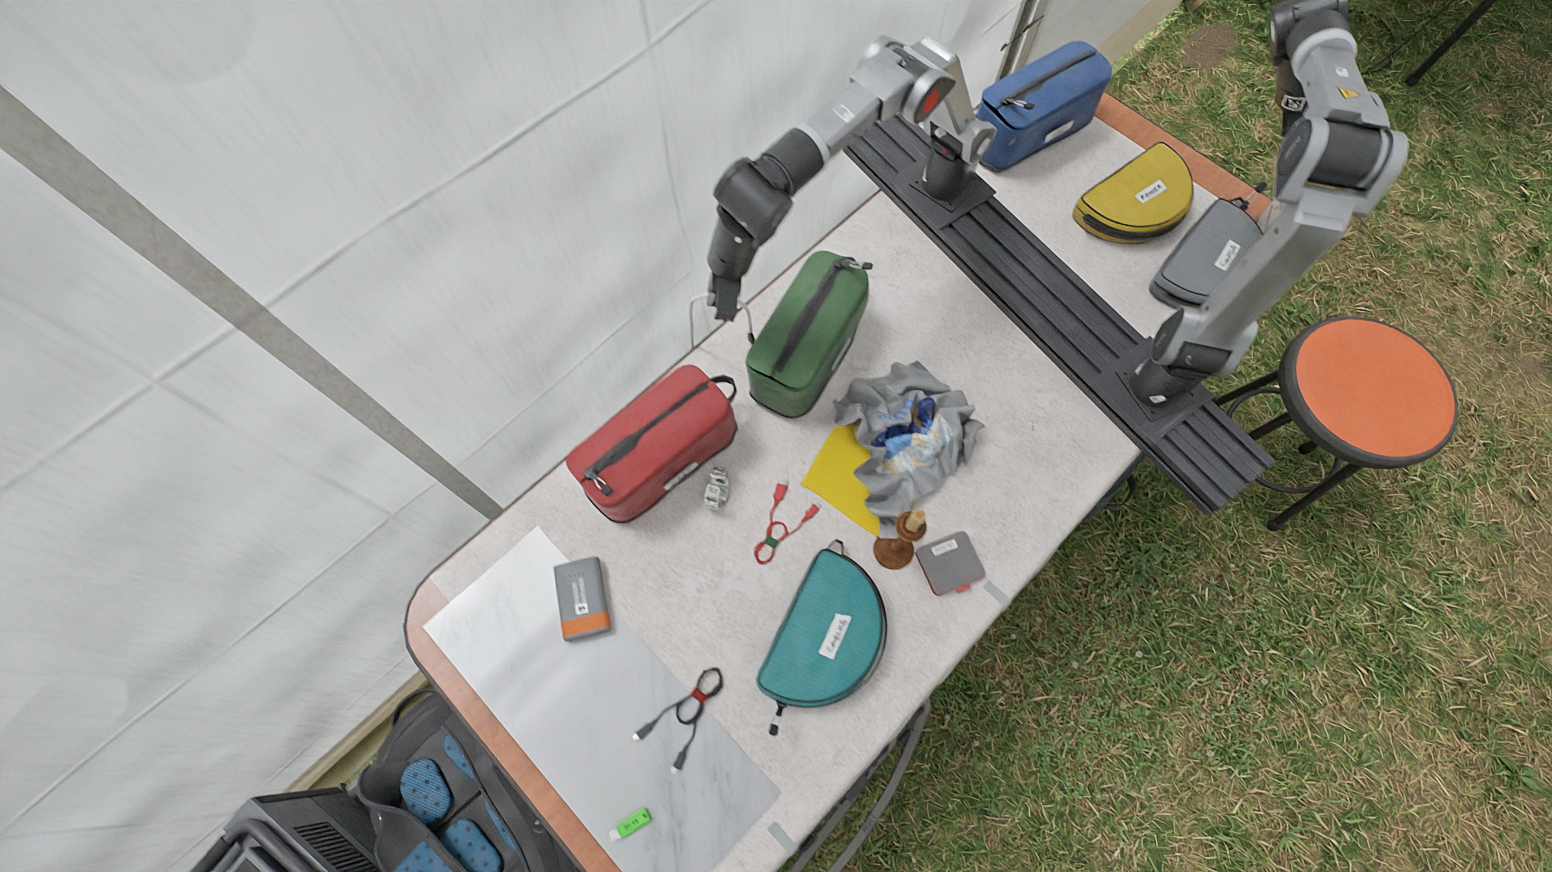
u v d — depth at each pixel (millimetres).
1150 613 1752
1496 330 2047
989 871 1568
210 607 980
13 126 502
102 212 575
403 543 1219
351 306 814
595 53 823
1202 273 1180
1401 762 1645
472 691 998
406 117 708
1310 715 1681
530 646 1016
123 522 788
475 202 840
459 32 691
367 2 613
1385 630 1750
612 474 983
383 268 812
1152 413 1096
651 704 989
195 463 804
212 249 658
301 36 596
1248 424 1930
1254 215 1285
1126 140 1345
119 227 591
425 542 1268
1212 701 1678
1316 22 839
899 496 1077
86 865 1177
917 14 1275
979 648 1722
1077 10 1820
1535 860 1575
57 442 675
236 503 887
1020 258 1204
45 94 504
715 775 957
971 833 1594
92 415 683
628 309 1240
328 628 1227
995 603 1040
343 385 881
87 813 1087
